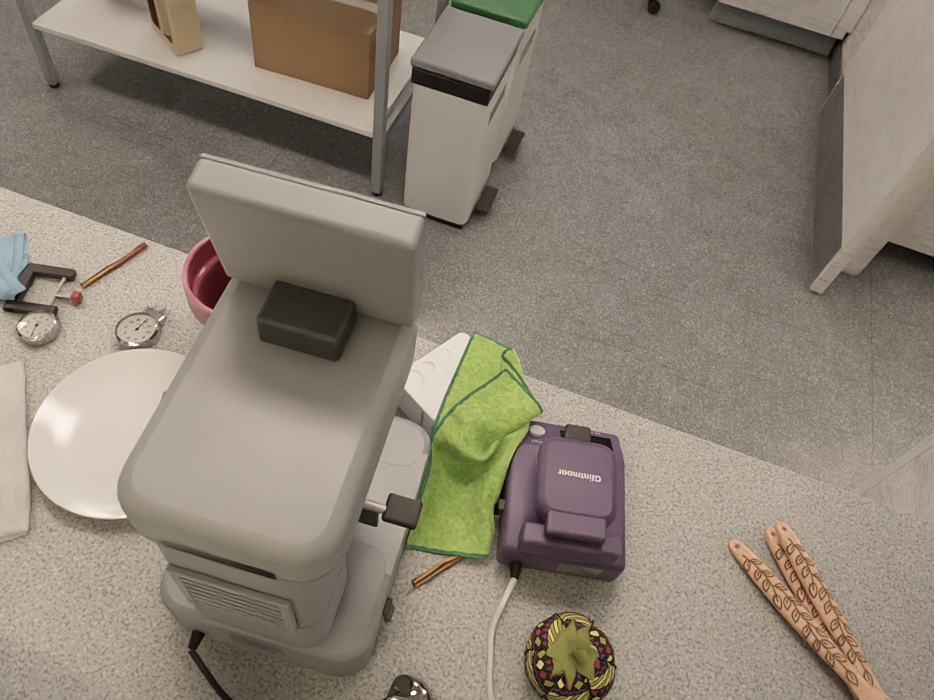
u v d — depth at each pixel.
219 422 0.465
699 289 2.256
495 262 2.217
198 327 0.889
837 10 2.937
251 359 0.495
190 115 2.435
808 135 2.798
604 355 2.064
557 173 2.487
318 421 0.474
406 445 0.737
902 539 0.837
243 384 0.483
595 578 0.755
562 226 2.342
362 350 0.510
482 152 2.072
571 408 0.887
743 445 1.946
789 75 3.030
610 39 3.016
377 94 2.001
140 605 0.698
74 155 2.266
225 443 0.457
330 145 2.431
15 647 0.663
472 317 2.085
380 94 1.997
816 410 2.043
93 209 2.147
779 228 2.465
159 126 2.387
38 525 0.729
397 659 0.698
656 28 3.112
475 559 0.765
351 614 0.636
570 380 2.000
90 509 0.728
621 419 0.886
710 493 0.843
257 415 0.471
